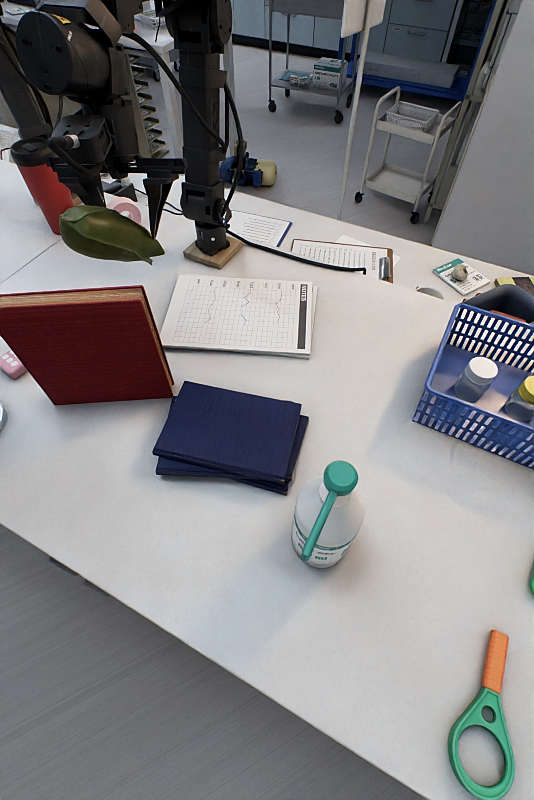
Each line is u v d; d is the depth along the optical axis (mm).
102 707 1275
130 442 622
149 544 535
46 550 531
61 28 374
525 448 568
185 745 1223
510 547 533
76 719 1258
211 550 531
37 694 1294
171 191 1502
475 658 463
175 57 4228
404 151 3363
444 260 1272
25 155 779
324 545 433
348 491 366
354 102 1734
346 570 517
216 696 1291
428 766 411
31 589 1468
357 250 1292
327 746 1222
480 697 433
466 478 588
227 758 1207
